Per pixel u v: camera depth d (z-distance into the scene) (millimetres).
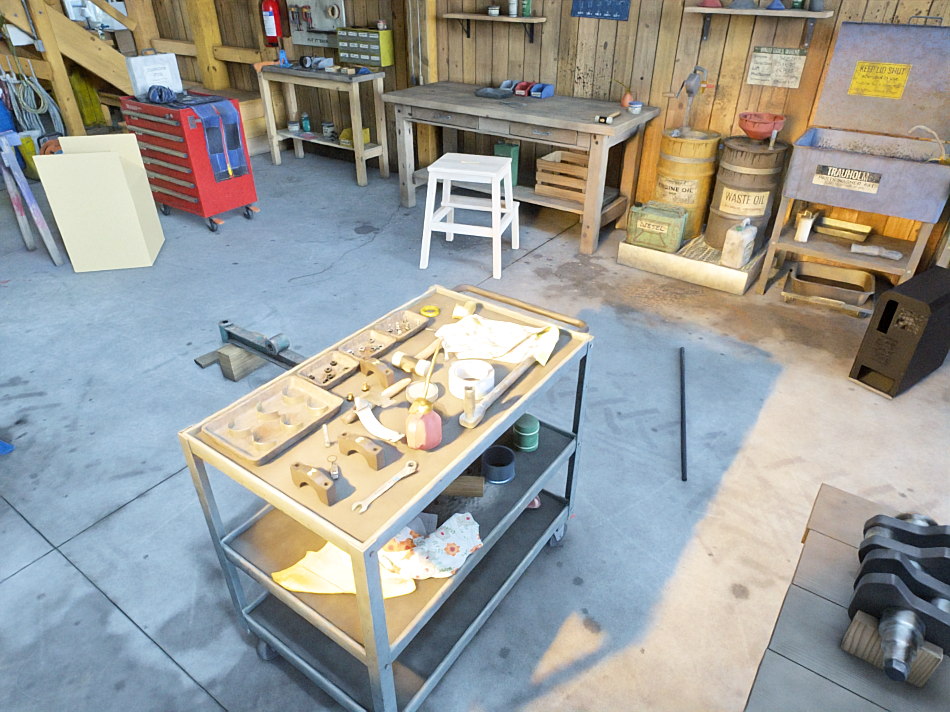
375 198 5262
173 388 2934
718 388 2942
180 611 1932
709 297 3734
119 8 6909
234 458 1315
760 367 3094
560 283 3891
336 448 1342
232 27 6338
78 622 1900
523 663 1792
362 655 1307
